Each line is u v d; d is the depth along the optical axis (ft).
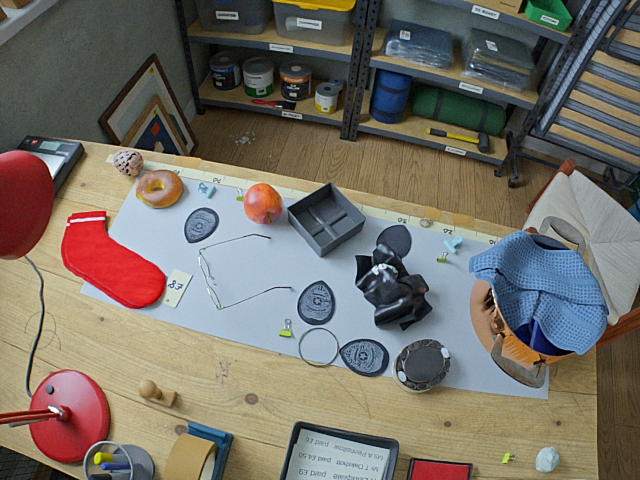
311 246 2.470
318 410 2.014
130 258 2.326
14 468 3.056
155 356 2.094
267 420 1.970
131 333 2.147
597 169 6.462
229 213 2.595
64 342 2.069
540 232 2.304
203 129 6.323
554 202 4.550
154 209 2.579
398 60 4.955
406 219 2.656
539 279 2.126
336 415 2.005
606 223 4.433
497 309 1.964
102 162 2.775
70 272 2.305
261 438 1.918
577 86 4.241
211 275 2.366
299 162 6.054
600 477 3.833
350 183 5.906
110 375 2.008
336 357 2.164
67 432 1.745
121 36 3.854
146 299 2.202
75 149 2.688
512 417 2.012
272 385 2.068
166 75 5.214
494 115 5.707
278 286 2.359
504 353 2.047
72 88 3.345
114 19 3.606
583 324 1.976
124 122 4.371
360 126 6.033
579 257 2.146
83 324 2.141
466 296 2.391
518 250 2.198
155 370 2.054
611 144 4.793
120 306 2.220
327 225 2.561
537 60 4.995
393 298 2.194
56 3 2.737
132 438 1.844
